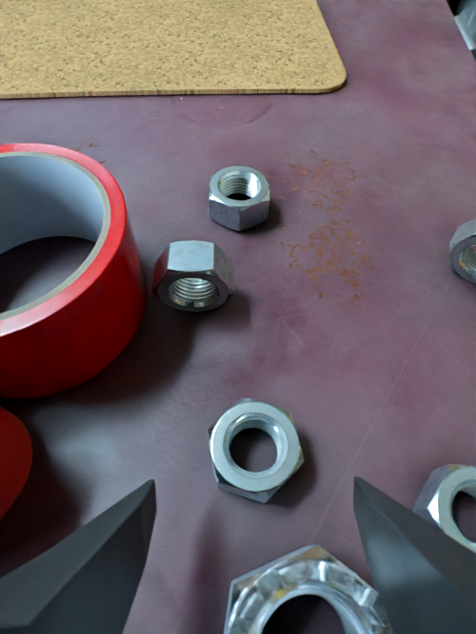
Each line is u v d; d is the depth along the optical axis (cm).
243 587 10.8
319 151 24.2
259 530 13.6
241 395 16.0
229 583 12.7
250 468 14.6
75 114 25.3
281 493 14.2
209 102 26.5
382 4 35.8
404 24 33.9
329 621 12.3
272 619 12.3
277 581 10.8
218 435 13.6
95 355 15.3
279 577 10.6
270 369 16.7
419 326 18.0
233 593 10.8
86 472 14.3
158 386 16.1
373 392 16.3
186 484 14.2
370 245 20.4
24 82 26.3
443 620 6.9
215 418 15.5
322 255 19.9
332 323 17.9
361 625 10.5
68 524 13.4
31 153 15.9
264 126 25.3
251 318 17.9
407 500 14.2
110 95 26.4
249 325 17.7
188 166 23.0
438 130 25.9
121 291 14.7
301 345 17.3
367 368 16.9
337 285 19.1
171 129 24.8
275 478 13.0
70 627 7.0
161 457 14.7
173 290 17.1
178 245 16.0
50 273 18.8
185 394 16.0
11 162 16.1
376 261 19.9
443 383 16.6
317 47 30.2
